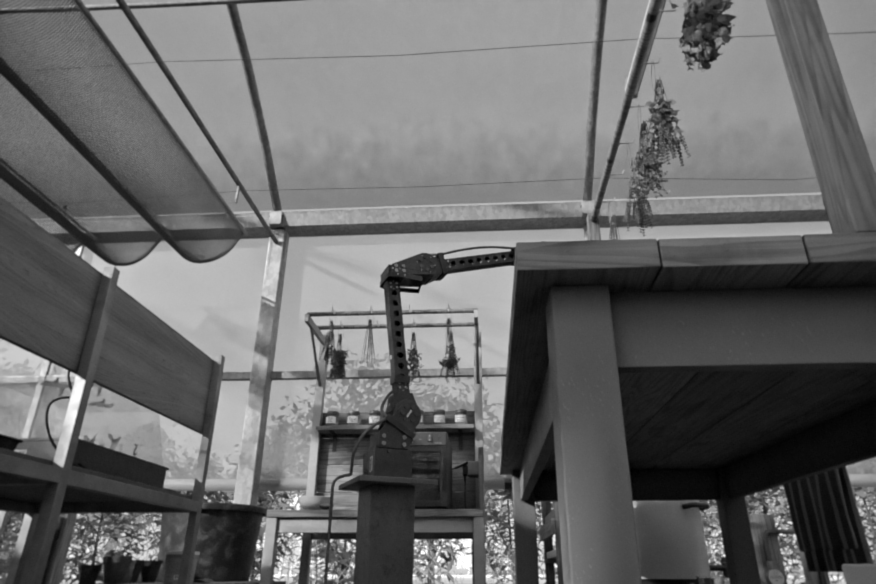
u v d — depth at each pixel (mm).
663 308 686
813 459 1343
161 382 1971
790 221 3908
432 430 3220
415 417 1415
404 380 1462
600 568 563
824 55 745
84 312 1600
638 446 1544
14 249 1369
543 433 1039
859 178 673
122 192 2856
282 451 13549
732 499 1809
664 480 1864
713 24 1163
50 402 1606
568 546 574
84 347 1589
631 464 1797
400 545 1283
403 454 1367
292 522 2592
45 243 1465
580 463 602
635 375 992
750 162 3756
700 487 1849
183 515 2710
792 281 675
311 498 2694
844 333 661
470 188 3911
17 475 1331
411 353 3222
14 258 1368
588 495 590
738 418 1267
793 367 661
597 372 639
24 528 2143
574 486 594
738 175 3800
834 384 1039
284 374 3653
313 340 3277
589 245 657
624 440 609
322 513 2580
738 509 1797
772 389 1068
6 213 1349
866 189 666
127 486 1721
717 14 1158
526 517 1825
